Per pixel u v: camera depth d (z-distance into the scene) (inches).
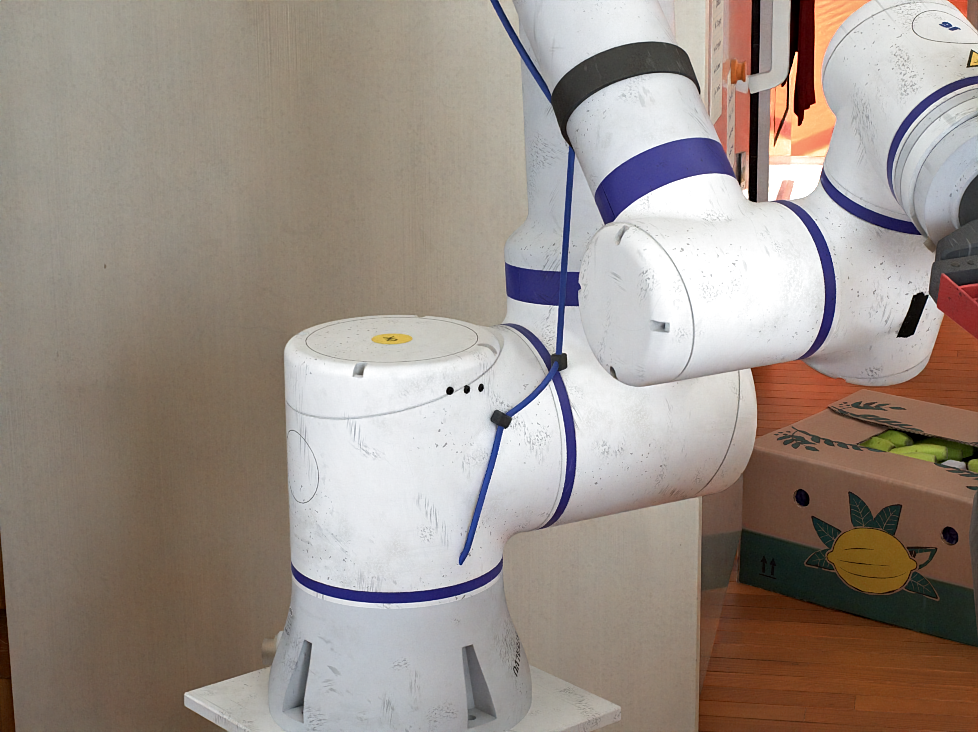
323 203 98.36
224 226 99.47
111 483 103.75
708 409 69.02
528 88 68.26
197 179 99.12
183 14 97.27
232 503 102.91
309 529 66.11
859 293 55.58
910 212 52.68
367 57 96.29
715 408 69.14
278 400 101.17
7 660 109.17
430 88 96.15
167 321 101.14
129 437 102.98
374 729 65.78
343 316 99.57
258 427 101.69
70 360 102.51
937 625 133.71
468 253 97.77
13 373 103.20
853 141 55.12
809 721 123.13
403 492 64.67
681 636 100.64
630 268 53.68
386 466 64.44
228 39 97.20
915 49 53.84
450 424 64.63
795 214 55.58
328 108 97.20
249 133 98.14
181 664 105.56
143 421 102.64
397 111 96.68
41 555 105.39
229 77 97.64
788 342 55.20
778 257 54.50
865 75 54.55
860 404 147.82
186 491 103.17
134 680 106.23
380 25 95.83
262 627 104.28
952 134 51.48
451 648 66.22
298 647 67.33
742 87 125.02
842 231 55.62
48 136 99.86
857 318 55.89
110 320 101.63
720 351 54.21
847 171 55.49
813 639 133.98
